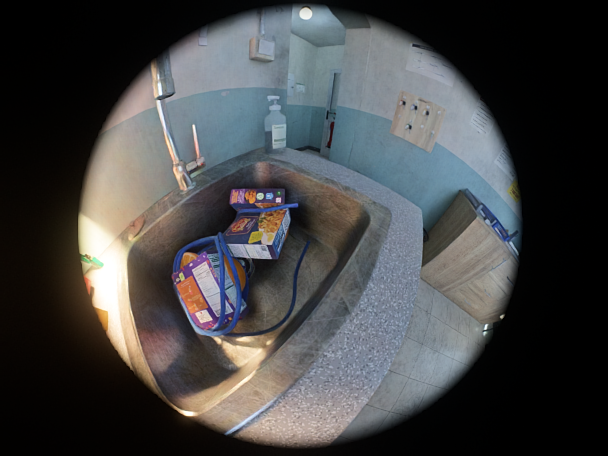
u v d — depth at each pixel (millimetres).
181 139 222
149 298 130
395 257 179
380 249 184
